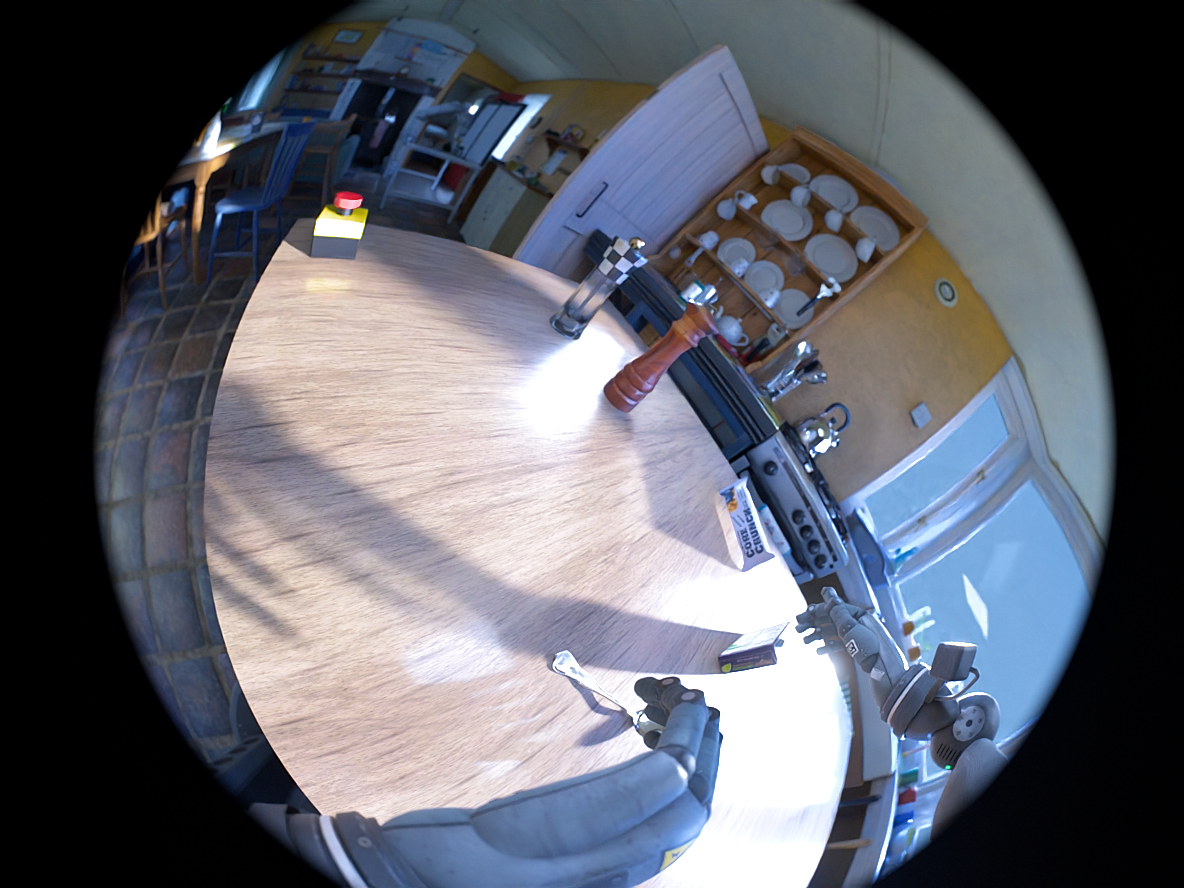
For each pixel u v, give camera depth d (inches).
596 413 15.27
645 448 16.54
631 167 32.08
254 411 4.06
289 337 5.58
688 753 2.14
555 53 39.49
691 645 10.09
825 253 36.53
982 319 17.46
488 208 75.43
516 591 7.39
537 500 9.76
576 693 6.40
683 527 14.57
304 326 6.17
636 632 9.00
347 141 32.60
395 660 4.25
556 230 38.34
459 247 16.35
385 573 5.30
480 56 48.19
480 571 7.06
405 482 6.93
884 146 14.00
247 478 3.43
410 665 4.41
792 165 33.38
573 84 59.35
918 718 2.12
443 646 5.22
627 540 11.45
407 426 7.83
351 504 5.51
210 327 13.68
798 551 30.10
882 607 34.89
